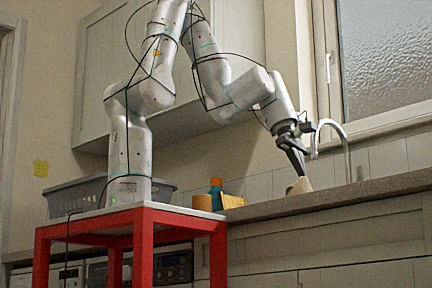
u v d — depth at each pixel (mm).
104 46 3084
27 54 3084
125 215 1581
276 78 2031
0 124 2949
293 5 2648
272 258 1692
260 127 2652
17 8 3097
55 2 3263
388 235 1461
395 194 1453
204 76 2017
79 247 2315
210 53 2017
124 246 1980
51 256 2519
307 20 2682
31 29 3128
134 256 1525
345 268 1519
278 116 1962
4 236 2791
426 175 1367
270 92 1949
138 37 2865
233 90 1967
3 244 2780
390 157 2162
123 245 1982
